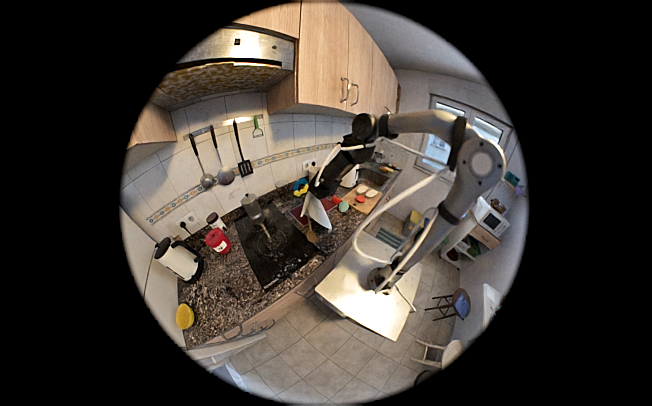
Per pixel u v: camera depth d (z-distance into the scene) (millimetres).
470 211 742
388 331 179
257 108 403
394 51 347
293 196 788
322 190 387
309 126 702
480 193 55
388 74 495
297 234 531
